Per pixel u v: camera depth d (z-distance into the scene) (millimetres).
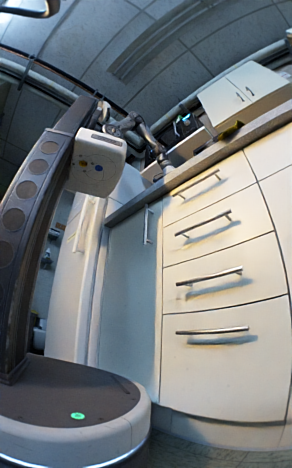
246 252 383
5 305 252
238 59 1166
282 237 325
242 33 887
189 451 206
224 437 214
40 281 2281
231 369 286
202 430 267
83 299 739
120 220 888
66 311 805
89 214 1021
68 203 3065
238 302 351
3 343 216
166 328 465
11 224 322
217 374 302
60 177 517
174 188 679
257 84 819
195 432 274
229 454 150
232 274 390
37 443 70
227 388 266
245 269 370
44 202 398
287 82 629
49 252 2459
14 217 331
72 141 518
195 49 1172
